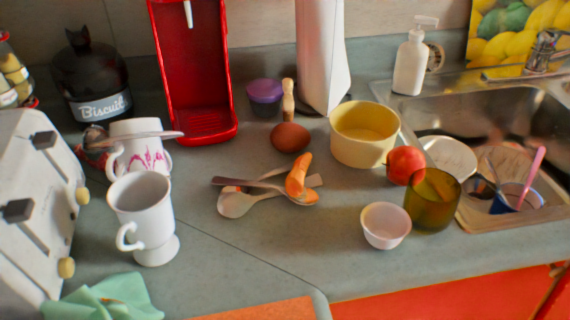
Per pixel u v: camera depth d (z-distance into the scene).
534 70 1.057
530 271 0.778
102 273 0.635
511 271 0.764
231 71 1.015
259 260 0.654
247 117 0.936
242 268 0.643
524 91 1.052
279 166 0.816
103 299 0.561
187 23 0.809
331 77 0.880
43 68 0.924
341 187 0.774
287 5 0.964
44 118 0.640
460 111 1.050
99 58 0.820
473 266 0.654
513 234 0.696
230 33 0.977
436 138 1.056
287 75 1.052
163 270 0.639
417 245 0.677
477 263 0.656
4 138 0.576
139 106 0.965
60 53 0.827
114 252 0.663
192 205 0.738
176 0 0.678
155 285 0.620
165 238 0.622
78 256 0.657
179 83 0.878
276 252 0.665
